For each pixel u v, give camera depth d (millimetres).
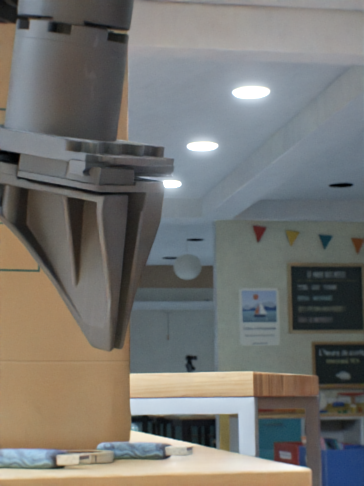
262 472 511
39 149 543
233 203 10306
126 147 572
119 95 572
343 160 9457
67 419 649
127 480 500
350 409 11232
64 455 532
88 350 658
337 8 4599
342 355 11278
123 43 569
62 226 570
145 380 1665
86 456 536
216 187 10501
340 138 7726
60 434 646
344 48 4606
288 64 6676
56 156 538
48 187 551
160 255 15737
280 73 6861
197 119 7982
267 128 8281
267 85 7125
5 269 649
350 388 11261
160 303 16722
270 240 11325
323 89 7236
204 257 16033
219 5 4539
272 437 10471
